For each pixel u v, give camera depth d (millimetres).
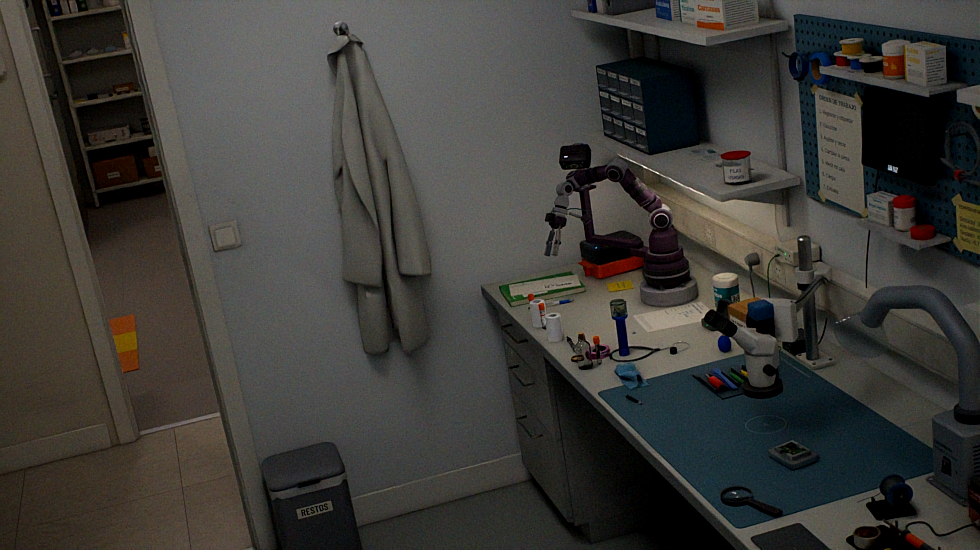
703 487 2684
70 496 4855
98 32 9422
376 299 4008
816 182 3155
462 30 3947
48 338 5058
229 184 3870
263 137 3860
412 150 4007
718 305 3549
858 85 2866
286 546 3974
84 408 5178
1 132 4796
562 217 3728
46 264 4977
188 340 6370
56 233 4956
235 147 3844
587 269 4072
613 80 3868
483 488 4400
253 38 3771
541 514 4202
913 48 2523
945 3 2523
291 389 4109
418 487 4326
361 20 3849
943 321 2457
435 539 4148
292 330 4055
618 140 3898
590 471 3902
